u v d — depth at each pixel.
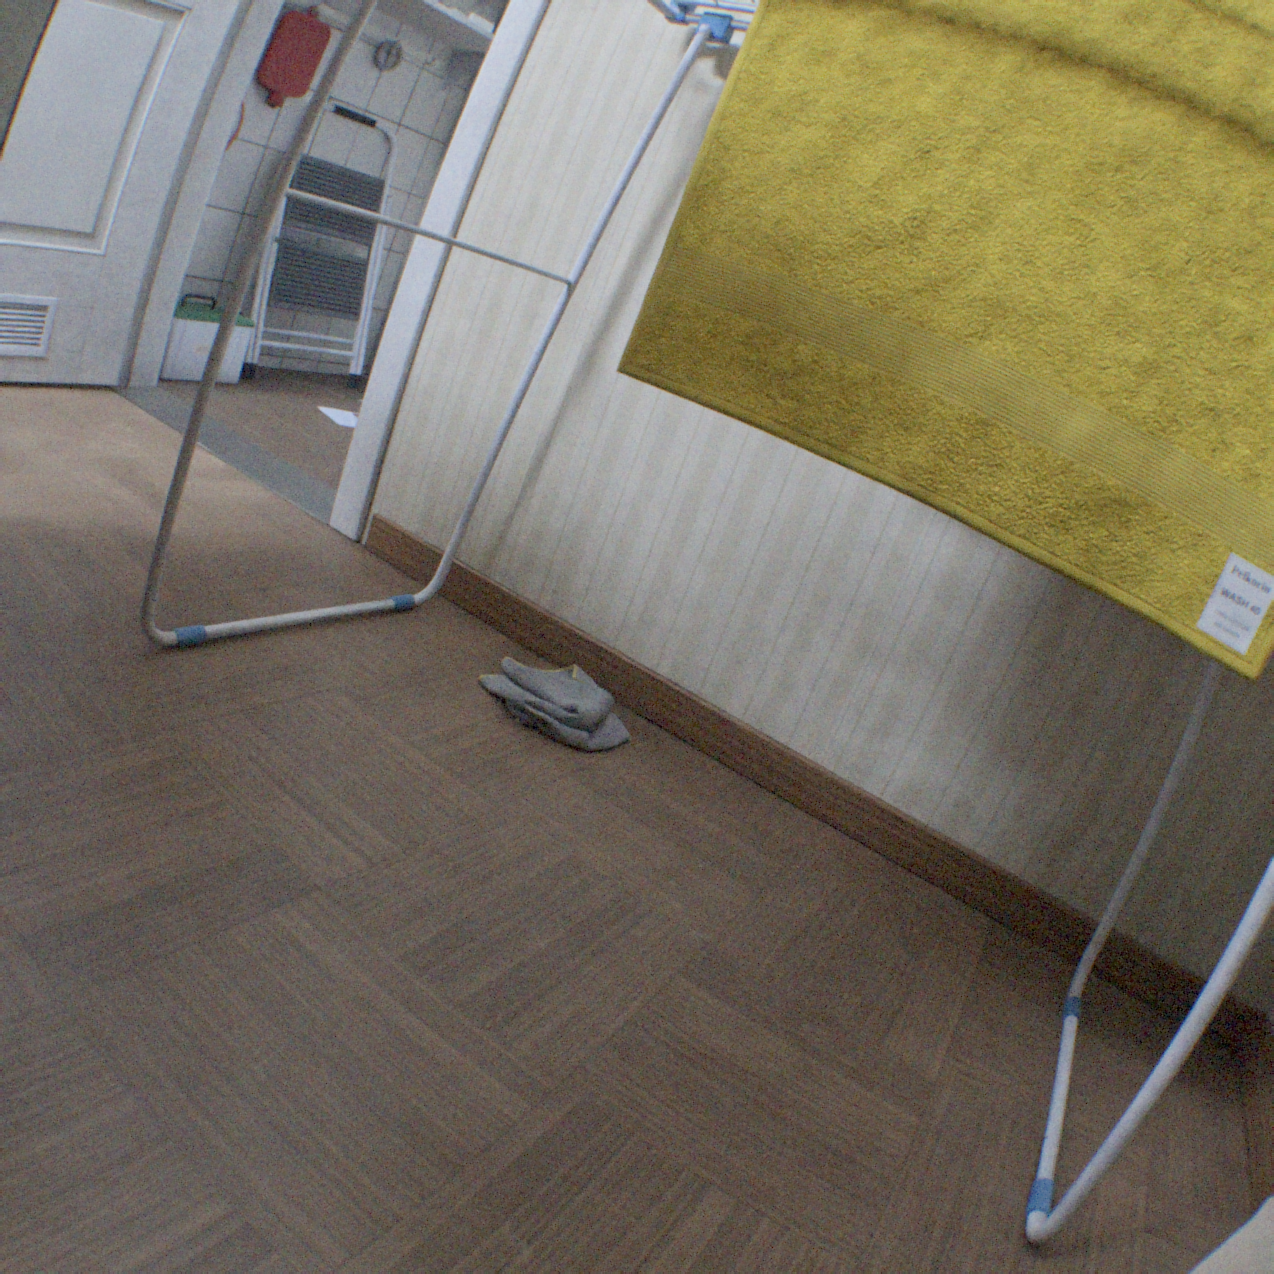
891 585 1.007
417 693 1.002
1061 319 0.485
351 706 0.919
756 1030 0.676
